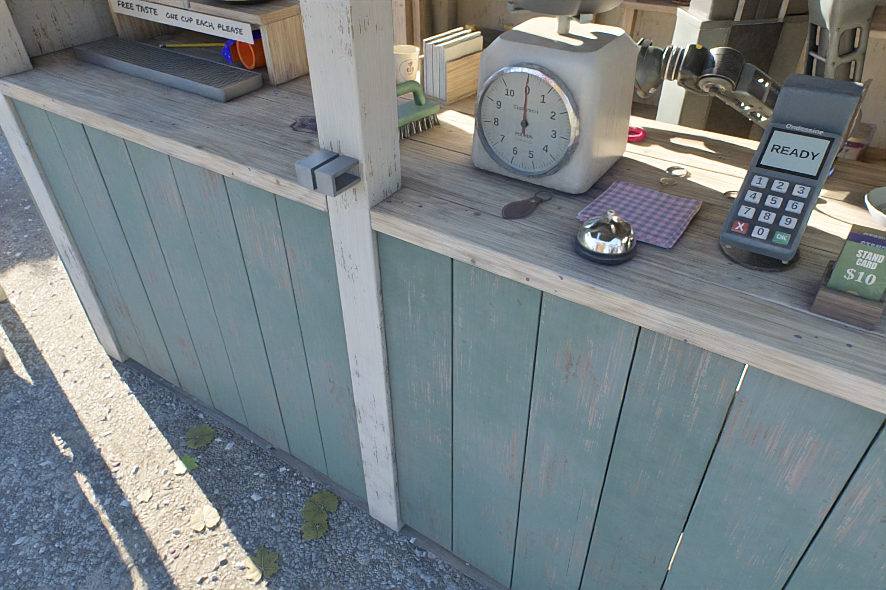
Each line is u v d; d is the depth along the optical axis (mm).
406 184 1060
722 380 809
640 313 810
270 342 1436
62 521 1588
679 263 868
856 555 836
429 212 986
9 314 2239
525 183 1058
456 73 1320
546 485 1131
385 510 1521
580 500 1099
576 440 1024
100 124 1328
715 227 941
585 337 900
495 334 1002
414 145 1183
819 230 930
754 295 811
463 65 1326
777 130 831
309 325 1303
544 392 1008
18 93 1460
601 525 1102
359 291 1124
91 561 1503
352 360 1256
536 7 902
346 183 954
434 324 1073
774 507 870
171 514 1598
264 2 1432
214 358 1654
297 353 1393
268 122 1275
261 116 1300
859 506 795
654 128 1230
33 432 1815
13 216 2775
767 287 823
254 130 1244
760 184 812
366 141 938
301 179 953
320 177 926
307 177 943
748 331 755
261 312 1388
